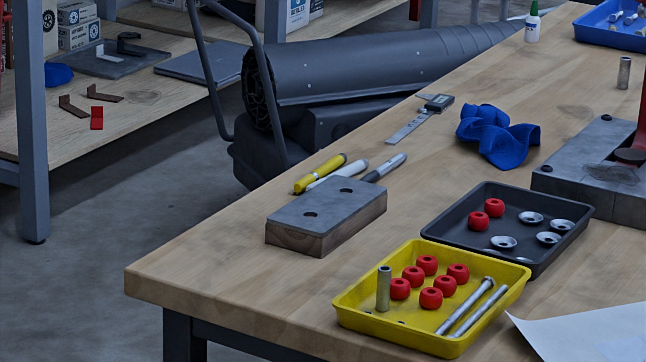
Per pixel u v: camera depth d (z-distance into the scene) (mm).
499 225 1749
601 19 2638
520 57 2419
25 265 3241
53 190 3652
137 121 3585
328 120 3219
